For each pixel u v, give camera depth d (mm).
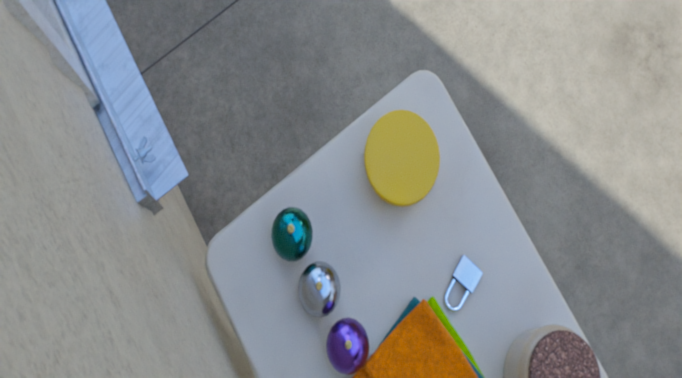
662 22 2016
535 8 2020
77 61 973
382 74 1975
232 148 1927
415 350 1076
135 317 609
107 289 572
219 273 1121
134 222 866
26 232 441
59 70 873
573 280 1866
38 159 564
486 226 1141
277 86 1964
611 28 2011
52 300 428
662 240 1890
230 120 1943
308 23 2003
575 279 1866
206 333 1006
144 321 629
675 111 1963
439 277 1124
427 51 1990
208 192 1902
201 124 1939
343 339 1034
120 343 539
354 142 1166
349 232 1136
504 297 1118
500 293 1120
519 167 1926
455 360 1074
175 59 1976
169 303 838
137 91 1063
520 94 1968
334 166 1158
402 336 1080
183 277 1093
